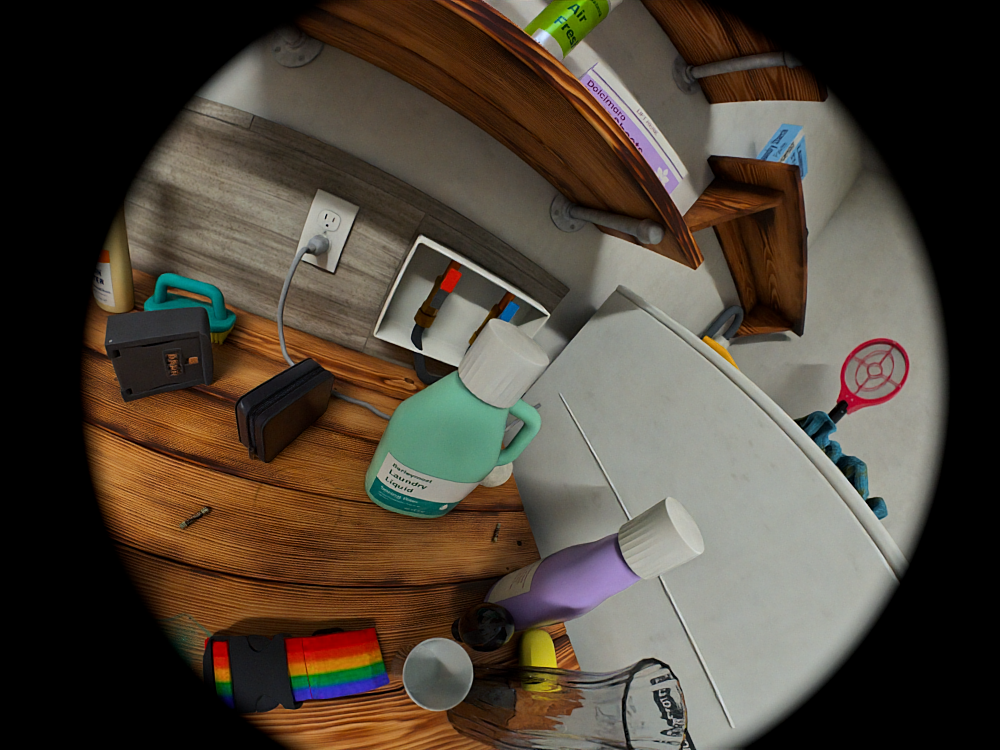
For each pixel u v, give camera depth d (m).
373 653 0.139
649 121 0.186
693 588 0.206
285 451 0.239
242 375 0.254
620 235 0.370
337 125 0.216
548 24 0.125
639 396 0.351
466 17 0.076
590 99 0.130
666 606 0.218
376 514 0.262
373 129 0.237
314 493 0.233
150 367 0.133
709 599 0.188
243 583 0.124
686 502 0.253
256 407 0.184
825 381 0.520
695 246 0.243
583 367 0.455
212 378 0.210
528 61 0.105
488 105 0.195
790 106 0.253
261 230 0.259
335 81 0.173
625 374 0.381
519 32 0.089
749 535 0.186
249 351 0.284
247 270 0.284
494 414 0.220
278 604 0.133
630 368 0.377
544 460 0.460
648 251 0.485
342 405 0.342
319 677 0.098
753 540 0.181
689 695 0.143
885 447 0.328
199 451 0.163
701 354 0.293
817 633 0.092
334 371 0.376
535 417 0.259
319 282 0.347
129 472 0.094
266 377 0.280
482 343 0.195
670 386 0.317
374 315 0.417
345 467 0.280
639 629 0.227
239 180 0.199
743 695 0.106
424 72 0.166
